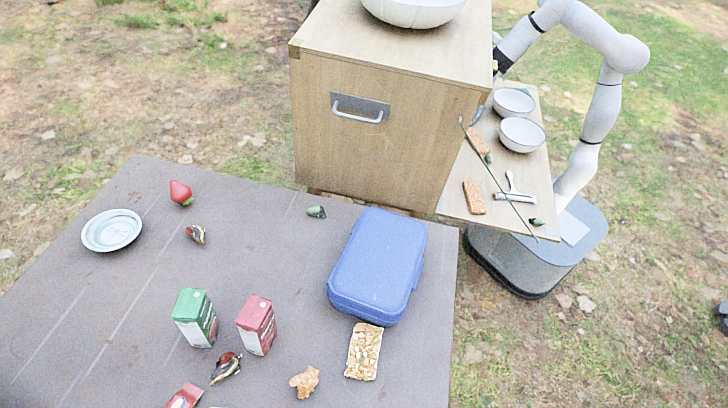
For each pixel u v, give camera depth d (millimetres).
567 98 2877
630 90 3079
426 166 924
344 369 611
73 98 2210
